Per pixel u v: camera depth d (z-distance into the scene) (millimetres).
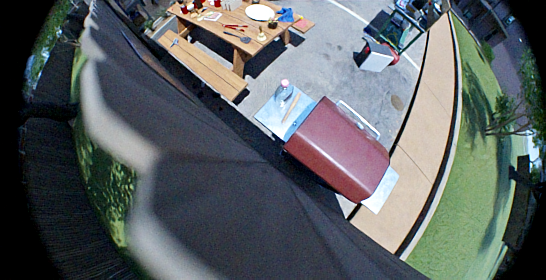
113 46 119
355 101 1968
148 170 56
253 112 1897
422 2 1062
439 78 2065
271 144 1838
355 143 866
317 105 898
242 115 1887
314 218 268
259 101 1924
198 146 149
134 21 1874
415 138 1810
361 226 1595
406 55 2204
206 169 112
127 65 133
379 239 1559
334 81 2008
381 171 840
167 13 1690
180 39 1609
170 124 129
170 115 154
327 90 1979
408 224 1590
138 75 153
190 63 1537
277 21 1178
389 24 2092
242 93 1937
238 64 1531
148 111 103
